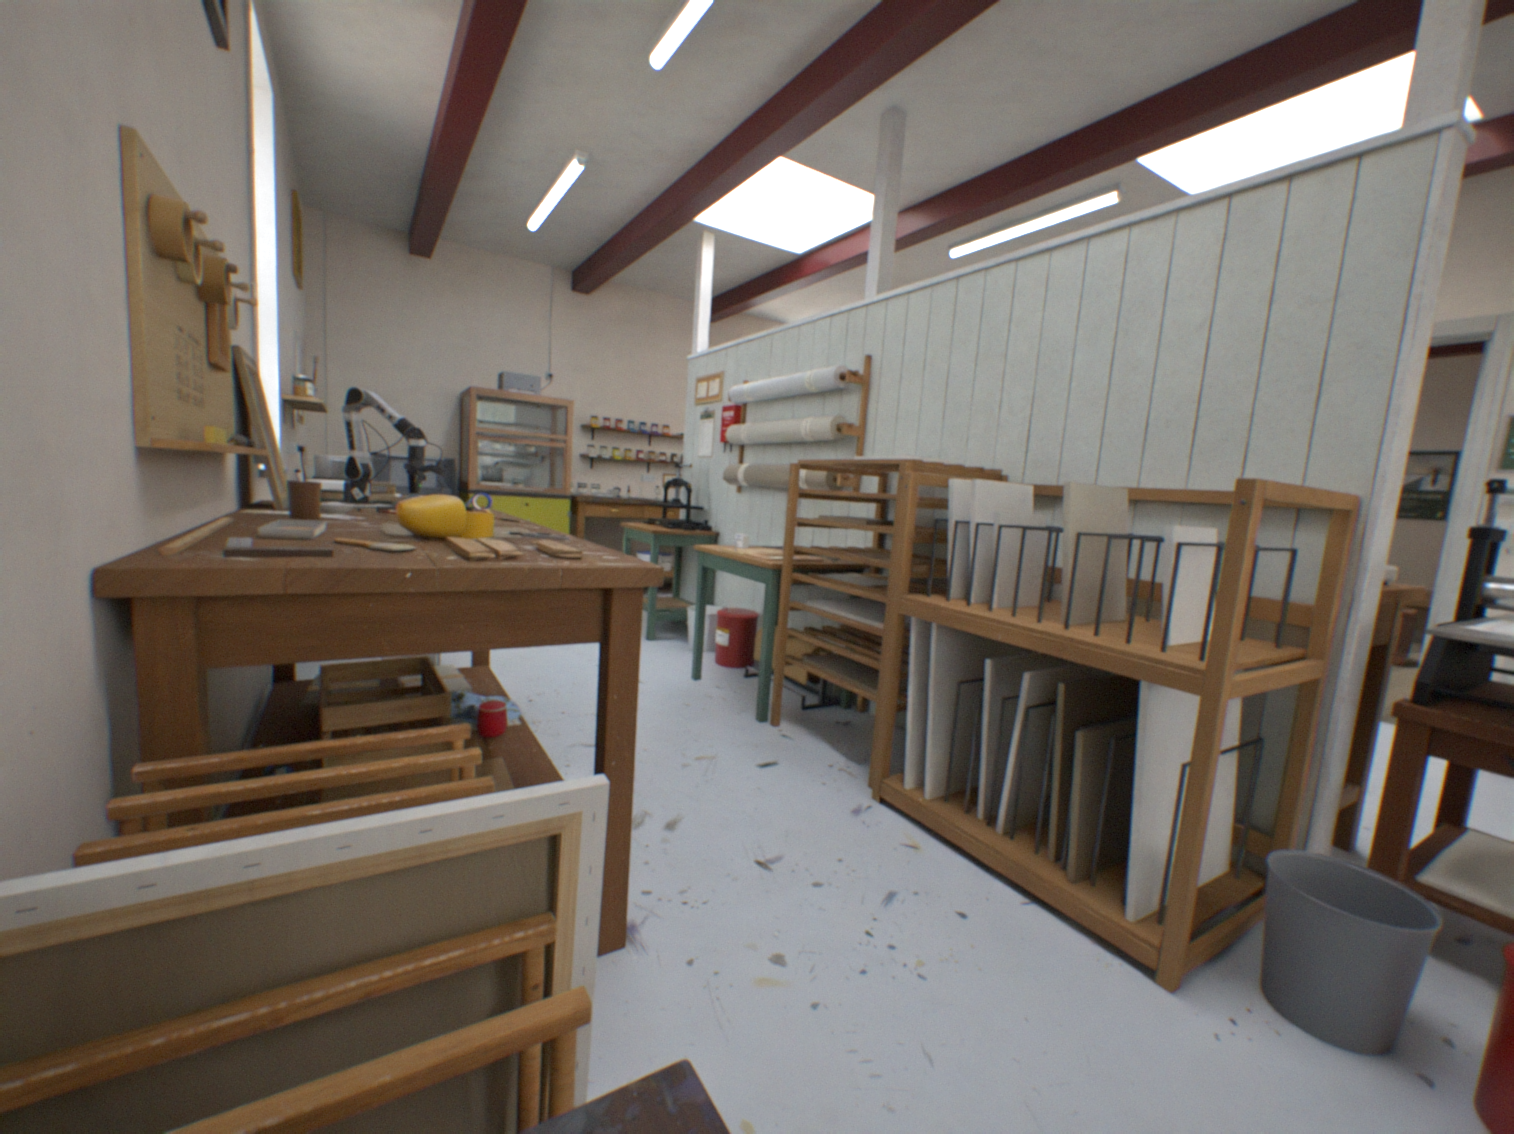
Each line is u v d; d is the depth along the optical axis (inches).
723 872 69.70
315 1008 20.53
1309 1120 45.41
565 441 214.92
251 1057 21.38
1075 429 88.71
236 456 78.27
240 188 82.27
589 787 25.07
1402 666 208.22
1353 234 63.94
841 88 104.62
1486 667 74.47
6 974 17.66
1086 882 66.57
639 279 231.93
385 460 201.02
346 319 196.21
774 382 141.37
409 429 96.35
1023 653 90.94
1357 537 63.81
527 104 127.31
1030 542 82.21
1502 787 110.45
